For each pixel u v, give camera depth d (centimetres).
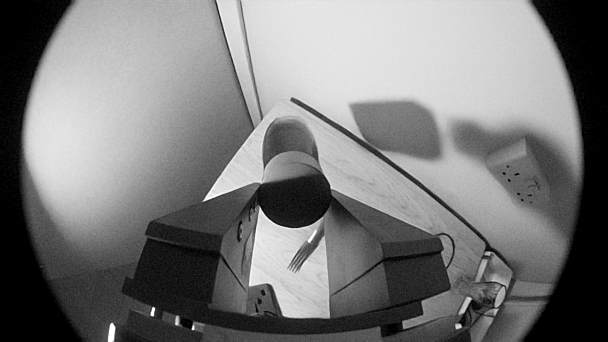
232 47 39.8
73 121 16.5
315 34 27.2
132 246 50.9
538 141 13.5
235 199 8.5
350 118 42.9
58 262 17.2
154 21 20.7
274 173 10.7
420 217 42.1
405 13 16.2
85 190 24.5
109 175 30.5
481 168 27.1
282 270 37.1
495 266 46.0
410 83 25.0
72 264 22.6
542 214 18.8
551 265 20.6
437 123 27.6
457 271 39.1
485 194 31.0
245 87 56.0
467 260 40.0
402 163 45.0
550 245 19.1
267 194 11.0
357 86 32.8
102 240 34.3
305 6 22.9
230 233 5.5
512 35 8.6
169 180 55.6
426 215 42.3
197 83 41.9
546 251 21.3
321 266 37.9
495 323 42.8
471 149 26.0
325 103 43.6
